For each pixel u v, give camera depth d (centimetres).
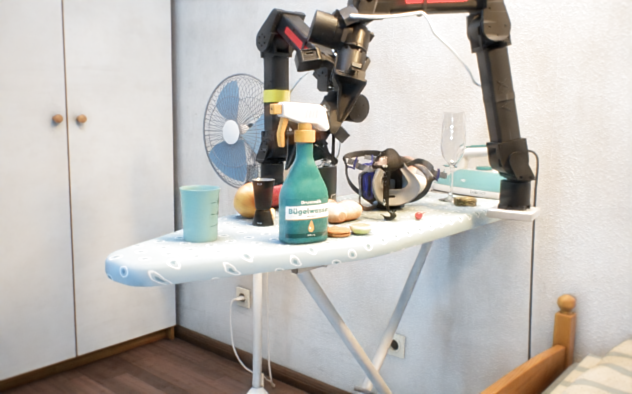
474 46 118.6
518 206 119.3
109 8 237.5
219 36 245.7
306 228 93.3
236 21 238.3
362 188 128.1
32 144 219.7
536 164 150.1
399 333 201.0
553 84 160.5
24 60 214.4
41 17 217.5
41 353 230.4
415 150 190.3
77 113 231.7
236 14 237.9
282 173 152.0
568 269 162.6
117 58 242.4
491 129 119.6
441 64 181.5
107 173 244.2
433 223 114.2
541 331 169.1
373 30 196.4
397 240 103.2
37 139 220.9
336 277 216.8
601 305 157.8
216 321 264.7
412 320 197.1
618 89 150.3
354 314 213.0
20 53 213.1
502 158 117.3
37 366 229.7
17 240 219.0
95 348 248.1
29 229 222.0
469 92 176.4
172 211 271.0
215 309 264.4
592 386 120.0
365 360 125.6
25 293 223.3
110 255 85.3
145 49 251.9
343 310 216.1
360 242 97.1
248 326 251.0
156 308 269.7
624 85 149.3
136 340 270.7
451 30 178.3
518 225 170.5
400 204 126.6
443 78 181.5
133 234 256.5
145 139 256.3
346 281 213.9
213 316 265.8
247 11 233.7
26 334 225.2
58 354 235.8
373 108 199.3
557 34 158.6
